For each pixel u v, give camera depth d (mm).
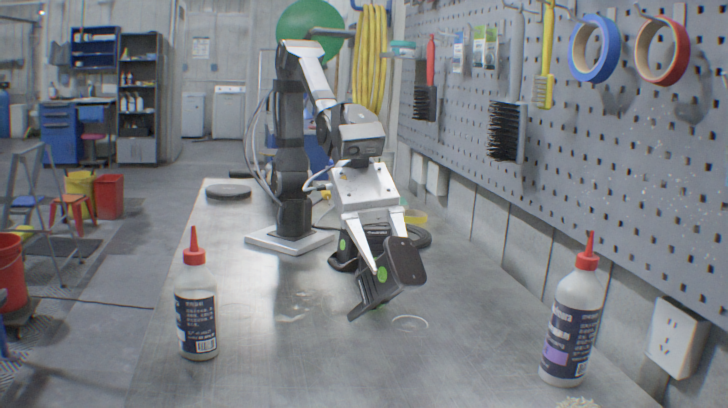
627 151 682
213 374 656
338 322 837
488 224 1247
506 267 1150
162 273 3179
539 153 928
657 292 670
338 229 1309
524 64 974
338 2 3521
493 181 1117
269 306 874
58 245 3422
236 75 9351
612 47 653
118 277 3039
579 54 739
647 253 637
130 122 6368
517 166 1011
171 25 6240
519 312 908
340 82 3366
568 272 908
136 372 633
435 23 1469
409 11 1719
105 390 1912
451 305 926
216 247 1133
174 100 6557
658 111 613
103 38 5822
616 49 655
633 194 670
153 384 613
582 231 793
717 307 502
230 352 716
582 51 740
